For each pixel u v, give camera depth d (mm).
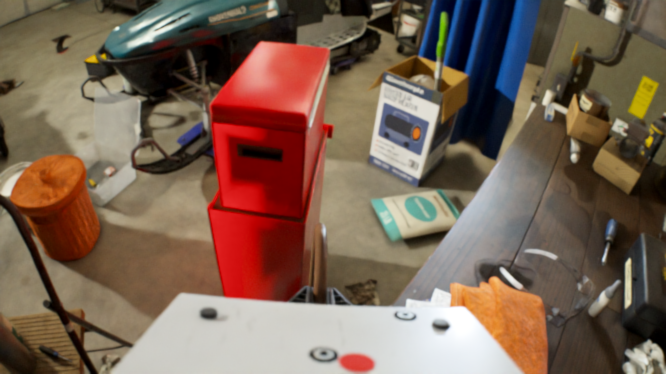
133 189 2144
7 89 2999
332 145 2636
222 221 1101
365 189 2311
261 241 1134
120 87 3119
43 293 1525
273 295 1310
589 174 964
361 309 134
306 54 1171
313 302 211
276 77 1027
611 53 1270
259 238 1126
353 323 122
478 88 2452
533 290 651
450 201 2288
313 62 1125
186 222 1989
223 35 2248
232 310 125
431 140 2158
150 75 2189
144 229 1920
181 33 2112
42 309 1459
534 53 4151
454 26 2181
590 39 1305
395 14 4967
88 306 1524
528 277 675
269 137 935
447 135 2405
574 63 1363
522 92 3704
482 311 547
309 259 1447
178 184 2212
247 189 1052
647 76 1203
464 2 2078
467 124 2628
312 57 1155
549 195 874
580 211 836
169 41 2089
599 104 1036
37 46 4010
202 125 2546
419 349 106
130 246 1823
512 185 891
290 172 996
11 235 1751
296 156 961
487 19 2051
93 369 841
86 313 1495
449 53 2293
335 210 2154
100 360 1341
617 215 835
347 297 1724
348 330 117
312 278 321
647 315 532
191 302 128
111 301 1566
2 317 784
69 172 1616
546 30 3928
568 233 774
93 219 1788
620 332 573
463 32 2243
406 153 2295
